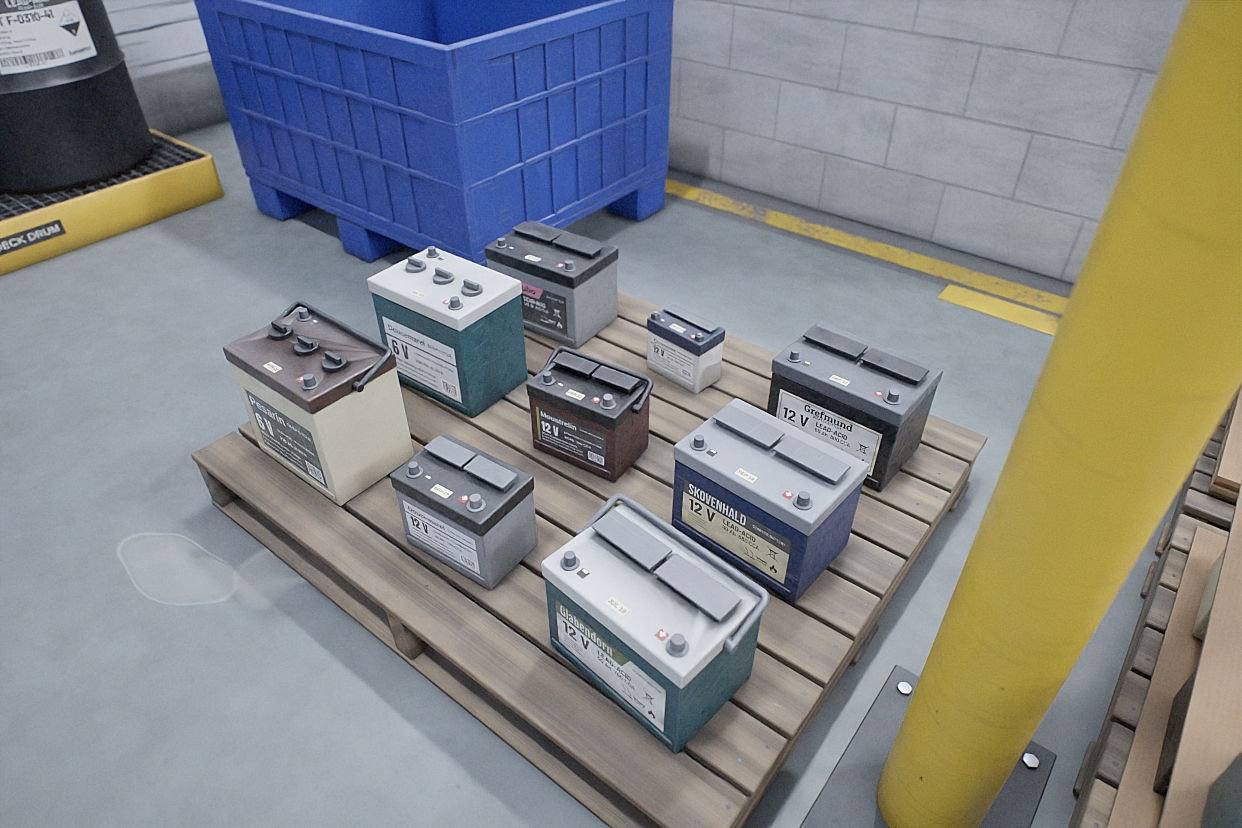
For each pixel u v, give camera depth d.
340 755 1.235
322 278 2.408
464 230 2.098
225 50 2.394
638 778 1.066
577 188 2.383
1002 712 0.901
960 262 2.492
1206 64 0.519
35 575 1.513
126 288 2.361
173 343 2.132
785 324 2.207
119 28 3.055
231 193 2.898
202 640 1.400
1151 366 0.619
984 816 1.092
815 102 2.604
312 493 1.489
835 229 2.670
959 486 1.617
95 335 2.162
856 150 2.597
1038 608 0.796
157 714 1.289
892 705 1.298
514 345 1.685
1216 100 0.520
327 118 2.243
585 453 1.507
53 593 1.480
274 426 1.468
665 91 2.535
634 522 1.171
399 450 1.527
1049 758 1.228
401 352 1.693
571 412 1.463
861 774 1.208
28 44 2.309
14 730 1.268
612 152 2.451
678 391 1.736
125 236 2.627
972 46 2.240
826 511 1.200
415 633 1.261
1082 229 2.294
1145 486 0.682
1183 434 0.648
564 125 2.233
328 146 2.313
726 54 2.716
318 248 2.561
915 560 1.513
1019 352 2.100
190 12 3.227
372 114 2.100
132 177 2.652
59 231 2.494
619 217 2.742
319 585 1.475
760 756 1.090
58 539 1.585
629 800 1.055
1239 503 1.160
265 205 2.718
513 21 2.781
